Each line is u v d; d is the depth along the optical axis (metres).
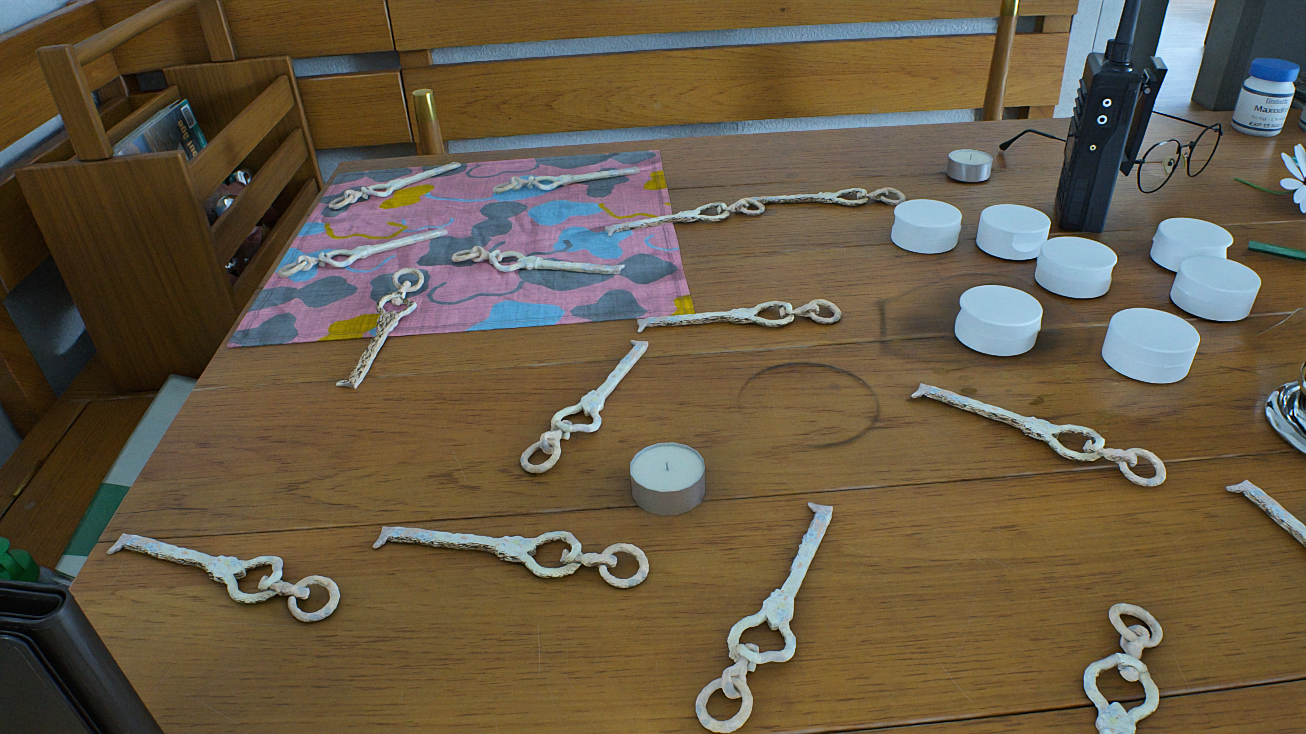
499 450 0.470
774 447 0.462
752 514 0.421
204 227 0.931
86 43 0.863
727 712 0.332
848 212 0.703
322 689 0.347
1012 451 0.450
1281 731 0.309
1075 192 0.637
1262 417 0.462
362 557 0.408
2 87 0.965
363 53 1.282
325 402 0.515
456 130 1.305
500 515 0.430
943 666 0.344
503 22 1.220
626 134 1.382
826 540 0.404
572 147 0.858
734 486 0.438
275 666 0.358
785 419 0.481
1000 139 0.829
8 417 1.022
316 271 0.657
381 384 0.528
